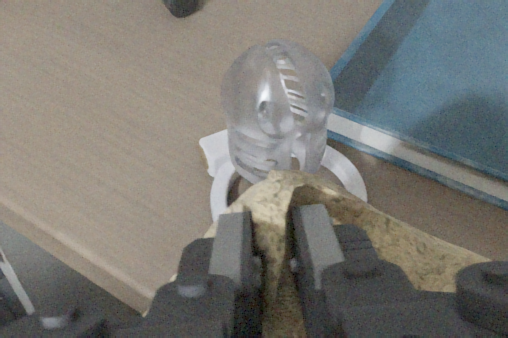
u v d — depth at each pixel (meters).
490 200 0.275
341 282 0.095
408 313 0.073
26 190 0.283
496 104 0.287
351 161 0.292
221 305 0.092
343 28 0.350
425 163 0.284
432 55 0.308
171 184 0.285
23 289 0.488
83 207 0.277
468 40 0.315
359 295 0.091
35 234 0.283
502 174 0.263
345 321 0.073
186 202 0.278
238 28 0.351
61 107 0.315
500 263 0.093
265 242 0.130
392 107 0.287
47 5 0.366
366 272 0.095
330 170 0.288
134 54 0.339
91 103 0.316
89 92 0.321
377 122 0.281
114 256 0.262
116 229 0.270
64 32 0.351
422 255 0.154
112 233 0.269
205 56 0.337
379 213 0.150
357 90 0.294
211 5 0.364
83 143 0.300
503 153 0.270
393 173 0.287
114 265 0.259
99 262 0.261
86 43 0.345
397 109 0.286
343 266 0.098
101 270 0.263
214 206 0.268
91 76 0.329
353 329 0.071
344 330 0.072
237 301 0.098
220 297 0.095
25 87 0.324
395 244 0.152
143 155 0.295
